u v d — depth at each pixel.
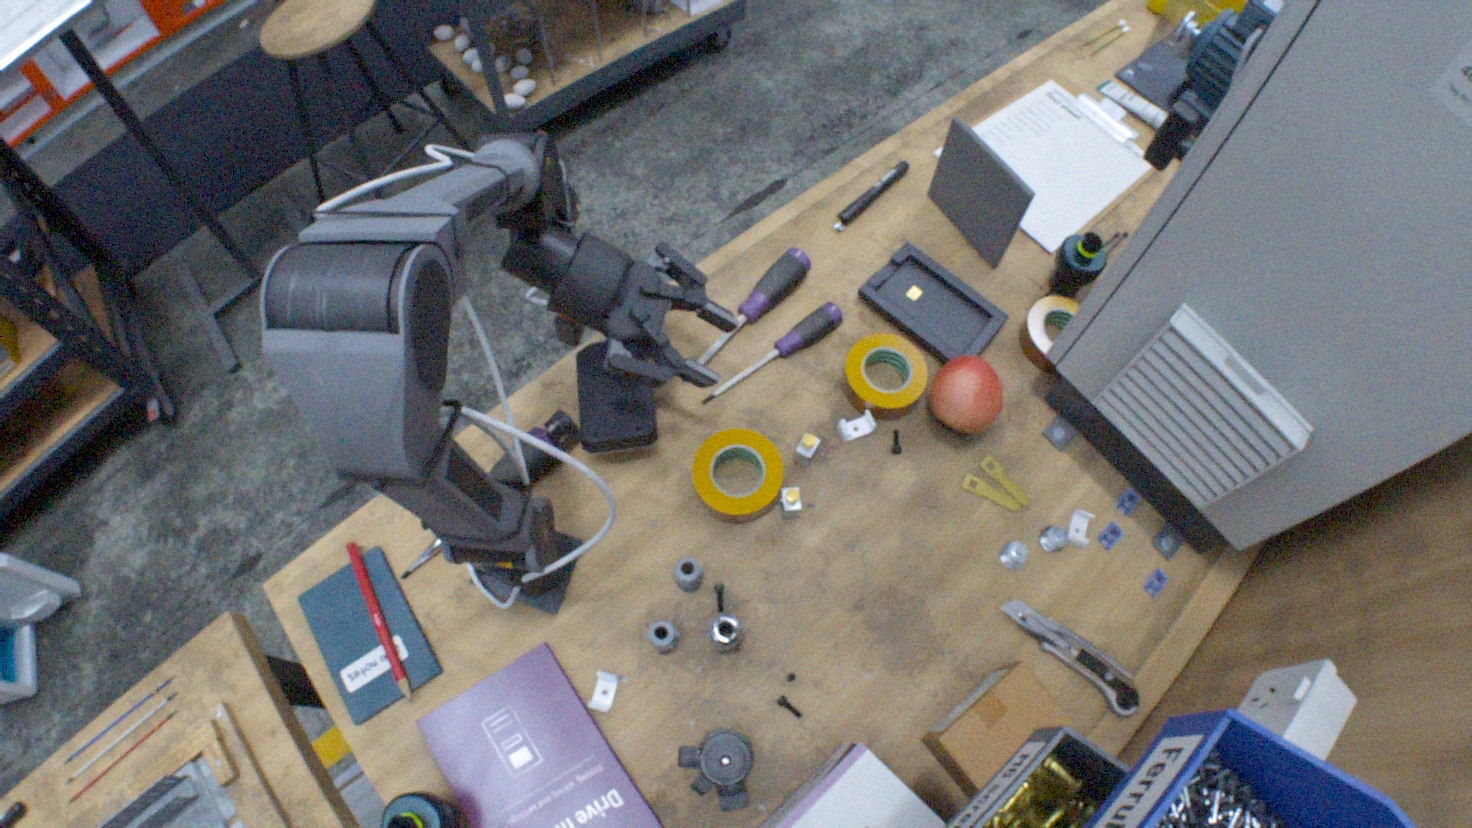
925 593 0.667
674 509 0.706
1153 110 0.951
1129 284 0.554
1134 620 0.648
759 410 0.754
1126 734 0.598
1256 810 0.185
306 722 1.394
